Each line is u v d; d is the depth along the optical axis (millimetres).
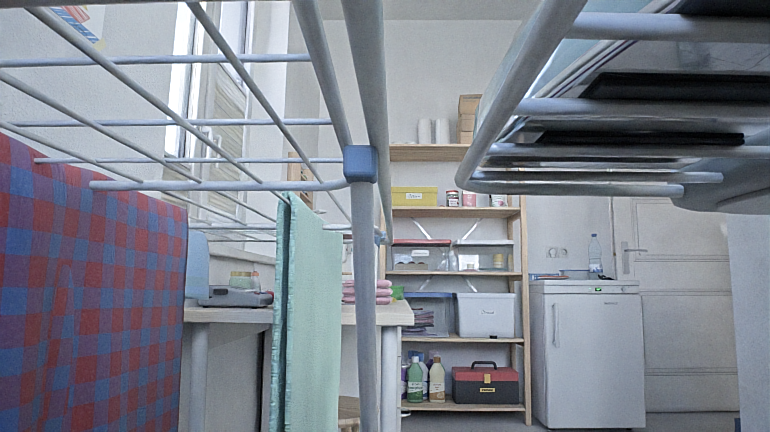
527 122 195
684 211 3244
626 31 109
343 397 1527
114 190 461
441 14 3564
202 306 1346
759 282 1368
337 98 263
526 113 162
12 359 351
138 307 549
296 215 567
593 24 108
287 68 2509
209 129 1761
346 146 314
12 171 360
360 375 408
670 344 3119
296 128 2752
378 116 257
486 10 3500
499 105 155
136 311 545
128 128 1020
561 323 2716
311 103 3223
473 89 3551
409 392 2972
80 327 447
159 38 1147
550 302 2735
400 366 1948
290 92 2587
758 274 1373
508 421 2909
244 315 1161
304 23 193
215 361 1528
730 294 3160
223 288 1267
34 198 375
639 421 2628
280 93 2464
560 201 3415
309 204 2894
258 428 2008
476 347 3284
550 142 213
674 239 3218
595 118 189
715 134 205
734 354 3098
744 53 133
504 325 2962
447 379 3258
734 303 1475
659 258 3207
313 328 670
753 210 299
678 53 134
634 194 299
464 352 3281
